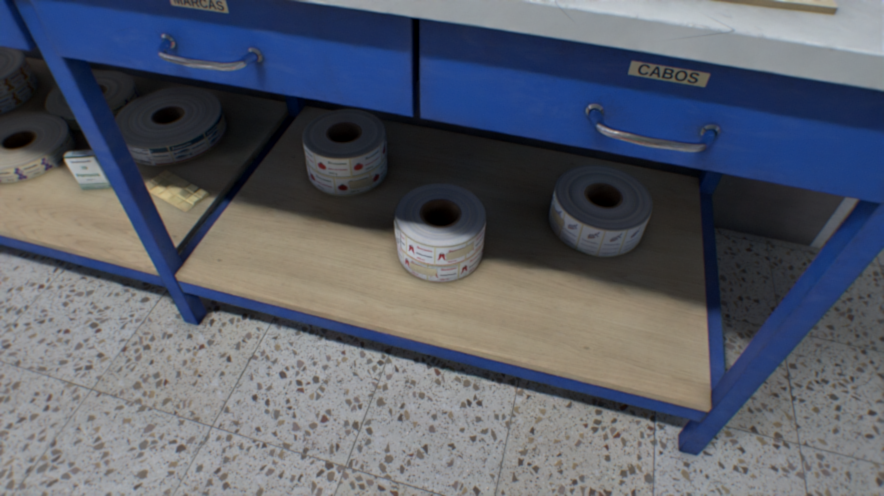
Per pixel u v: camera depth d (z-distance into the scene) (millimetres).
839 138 586
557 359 1084
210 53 729
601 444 1165
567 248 1281
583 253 1270
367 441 1159
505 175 1449
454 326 1131
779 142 607
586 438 1173
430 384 1251
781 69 523
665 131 636
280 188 1397
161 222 1125
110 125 940
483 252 1267
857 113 562
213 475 1102
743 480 1119
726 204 1542
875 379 1281
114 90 1601
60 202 1348
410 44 644
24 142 1484
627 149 666
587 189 1288
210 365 1269
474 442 1163
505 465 1131
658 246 1292
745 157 631
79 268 1452
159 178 1403
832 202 1448
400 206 1187
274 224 1312
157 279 1233
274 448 1143
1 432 1148
